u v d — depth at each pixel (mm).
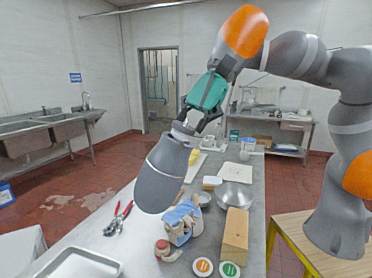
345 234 777
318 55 541
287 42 547
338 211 782
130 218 891
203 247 741
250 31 497
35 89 2790
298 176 2932
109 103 4201
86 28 3433
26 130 2192
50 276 635
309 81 666
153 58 6208
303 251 823
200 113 4224
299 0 2978
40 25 2741
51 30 2888
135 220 879
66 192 2542
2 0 2323
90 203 2325
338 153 792
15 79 2549
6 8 2367
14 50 2497
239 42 501
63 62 3123
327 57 625
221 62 506
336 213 785
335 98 3235
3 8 2341
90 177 2911
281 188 2623
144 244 755
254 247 741
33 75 2741
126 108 4765
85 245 751
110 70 4102
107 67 4012
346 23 2870
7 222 2030
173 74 6192
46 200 2382
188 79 4061
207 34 3627
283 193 2513
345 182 723
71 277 632
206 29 3604
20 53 2562
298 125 3025
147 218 891
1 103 2445
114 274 641
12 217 2101
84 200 2380
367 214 830
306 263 803
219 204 919
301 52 532
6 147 2094
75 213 2158
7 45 2424
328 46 3038
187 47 3844
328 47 3042
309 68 561
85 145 3750
